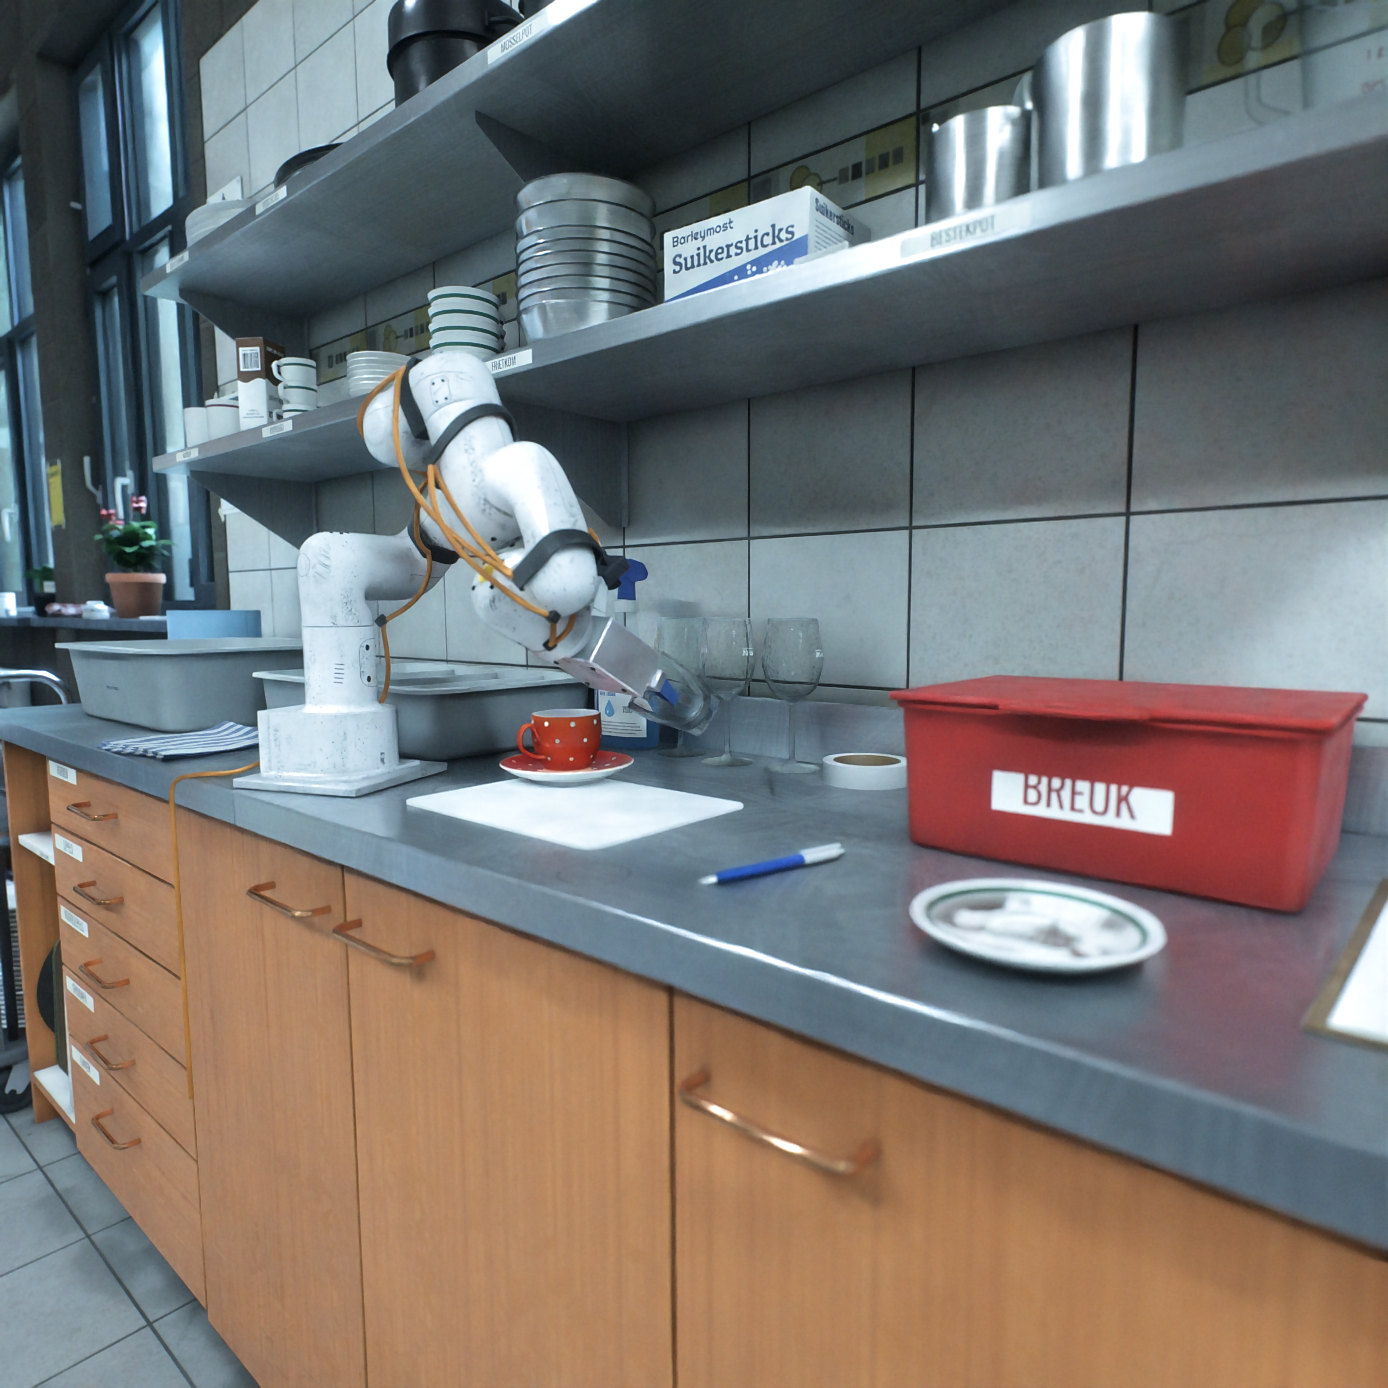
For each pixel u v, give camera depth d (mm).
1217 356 875
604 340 996
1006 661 1036
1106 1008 462
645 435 1375
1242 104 845
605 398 1235
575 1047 688
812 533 1195
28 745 1571
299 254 1649
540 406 1281
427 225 1526
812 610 1203
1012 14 974
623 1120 659
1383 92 547
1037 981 495
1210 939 556
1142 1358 428
